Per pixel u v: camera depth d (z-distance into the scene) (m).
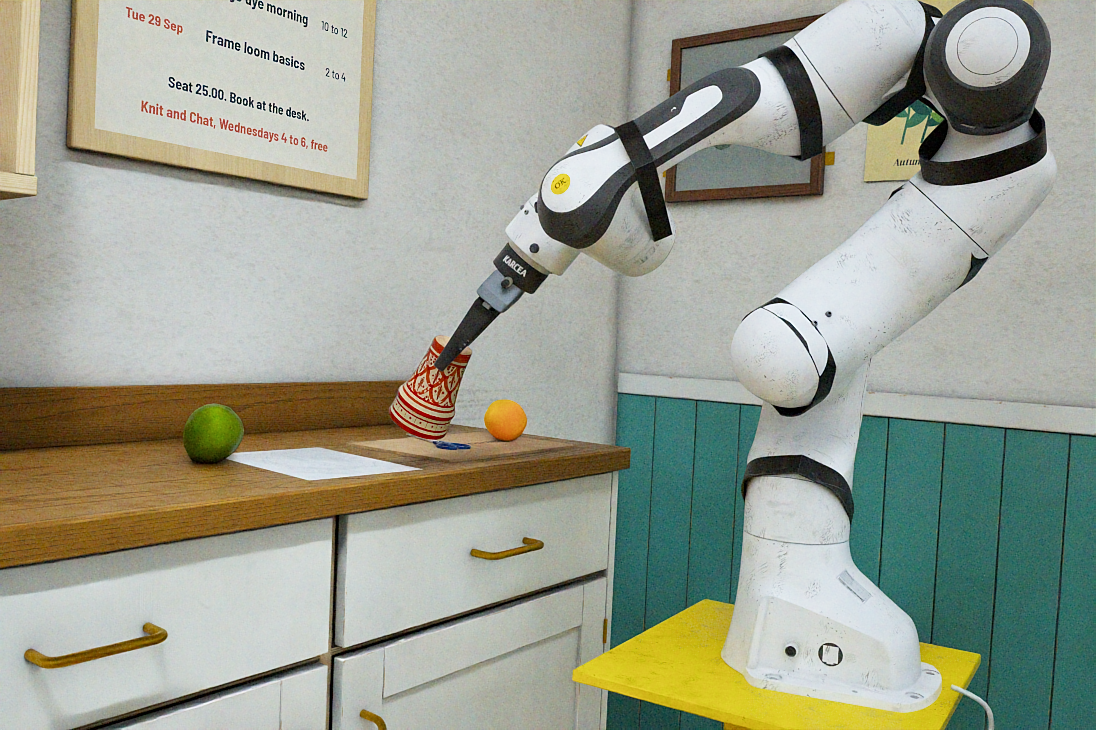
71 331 1.269
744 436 2.099
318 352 1.602
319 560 1.061
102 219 1.294
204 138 1.390
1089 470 1.680
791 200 2.040
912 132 1.879
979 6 0.804
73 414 1.262
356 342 1.667
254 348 1.501
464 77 1.844
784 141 0.942
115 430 1.310
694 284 2.187
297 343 1.567
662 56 2.240
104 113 1.269
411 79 1.734
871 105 0.926
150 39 1.314
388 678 1.156
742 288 2.112
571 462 1.406
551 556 1.407
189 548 0.931
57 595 0.830
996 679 1.775
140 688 0.897
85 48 1.243
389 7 1.682
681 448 2.198
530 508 1.360
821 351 0.880
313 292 1.587
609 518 1.526
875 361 1.928
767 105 0.915
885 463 1.908
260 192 1.493
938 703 0.906
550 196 0.966
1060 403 1.718
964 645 1.811
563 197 0.956
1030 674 1.739
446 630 1.234
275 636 1.019
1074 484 1.695
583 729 1.501
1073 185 1.704
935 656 1.045
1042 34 0.794
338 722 1.102
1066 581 1.703
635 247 1.013
